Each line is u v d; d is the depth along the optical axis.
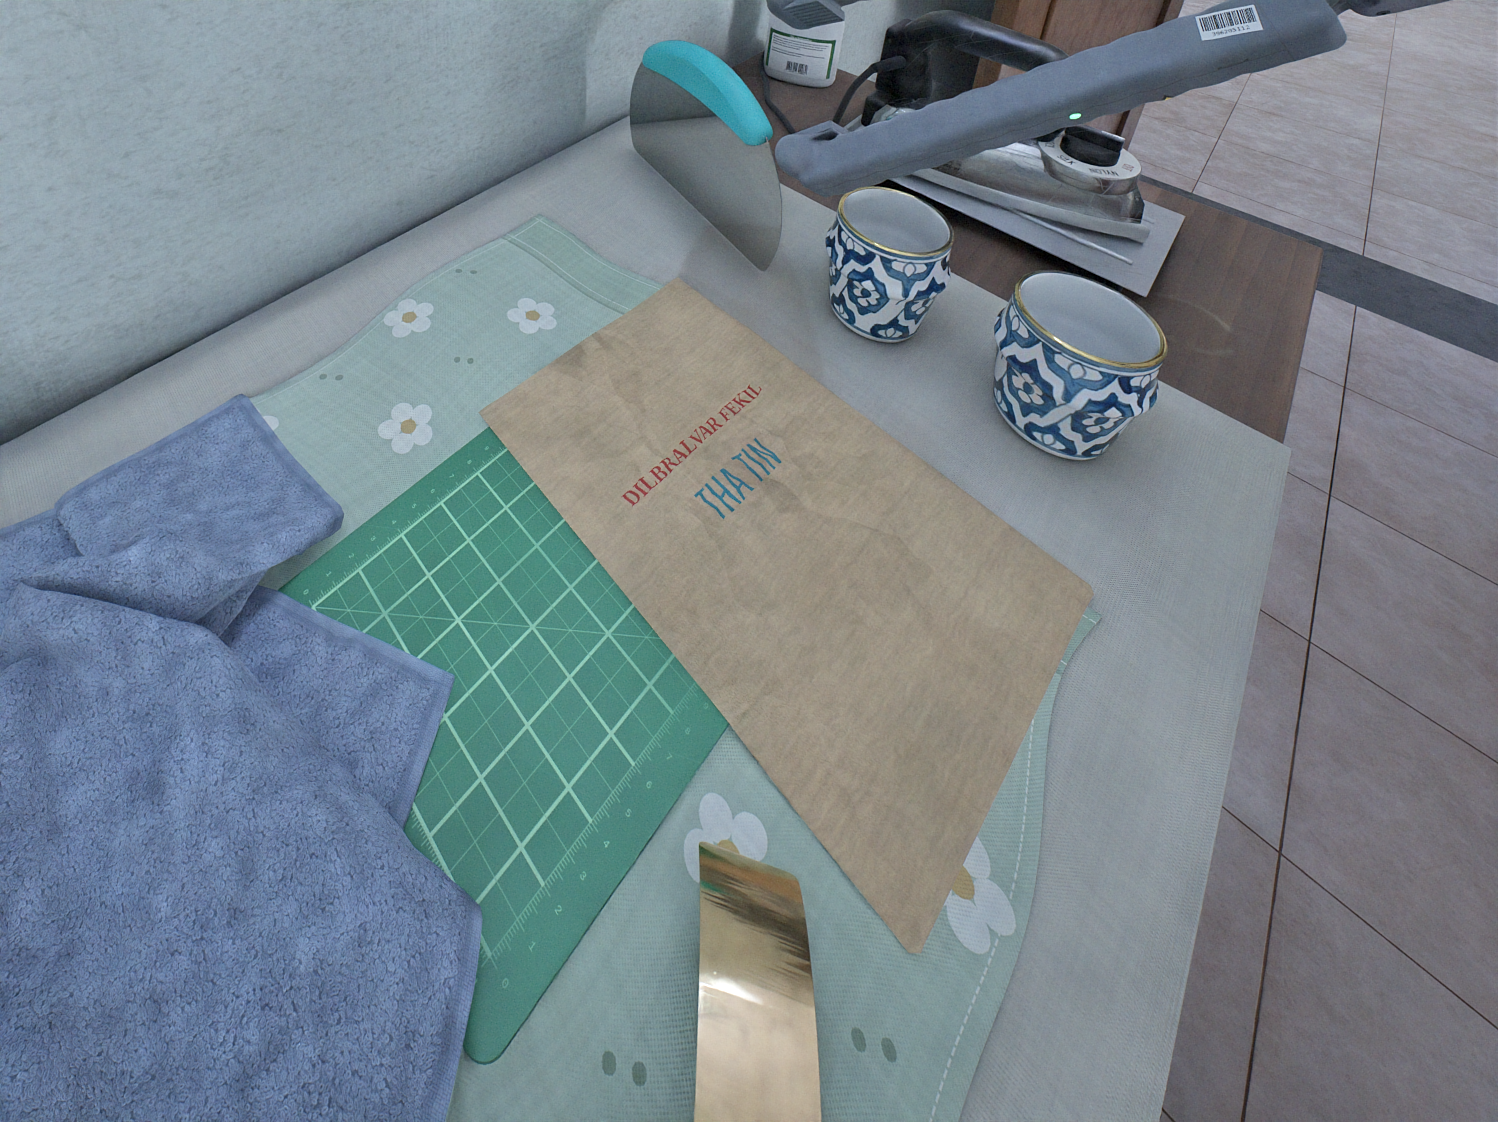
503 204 0.640
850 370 0.481
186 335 0.517
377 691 0.320
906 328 0.489
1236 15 0.344
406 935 0.243
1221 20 0.348
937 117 0.432
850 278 0.486
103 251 0.459
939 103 0.435
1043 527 0.389
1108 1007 0.248
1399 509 1.158
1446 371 1.392
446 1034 0.231
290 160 0.531
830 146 0.479
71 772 0.277
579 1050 0.239
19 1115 0.206
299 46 0.508
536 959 0.254
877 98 0.691
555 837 0.281
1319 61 2.557
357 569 0.368
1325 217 1.801
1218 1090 0.679
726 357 0.487
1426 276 1.617
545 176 0.678
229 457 0.422
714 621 0.345
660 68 0.623
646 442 0.429
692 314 0.520
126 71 0.436
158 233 0.480
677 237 0.600
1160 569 0.370
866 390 0.467
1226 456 0.425
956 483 0.411
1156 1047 0.242
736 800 0.293
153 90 0.450
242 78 0.487
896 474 0.412
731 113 0.543
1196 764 0.304
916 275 0.466
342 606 0.354
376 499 0.404
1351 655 0.984
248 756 0.273
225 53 0.474
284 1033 0.229
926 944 0.258
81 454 0.431
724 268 0.567
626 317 0.518
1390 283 1.599
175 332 0.510
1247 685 0.955
